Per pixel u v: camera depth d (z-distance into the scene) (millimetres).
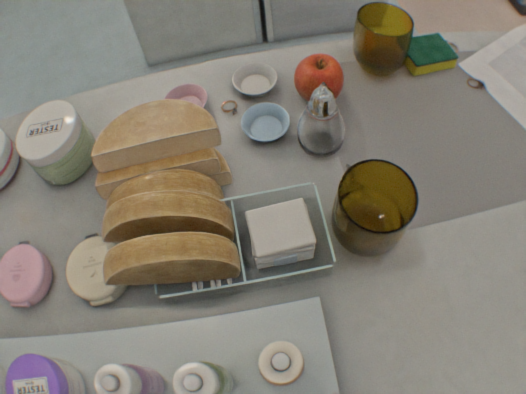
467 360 353
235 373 336
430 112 490
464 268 397
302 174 468
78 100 564
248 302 409
